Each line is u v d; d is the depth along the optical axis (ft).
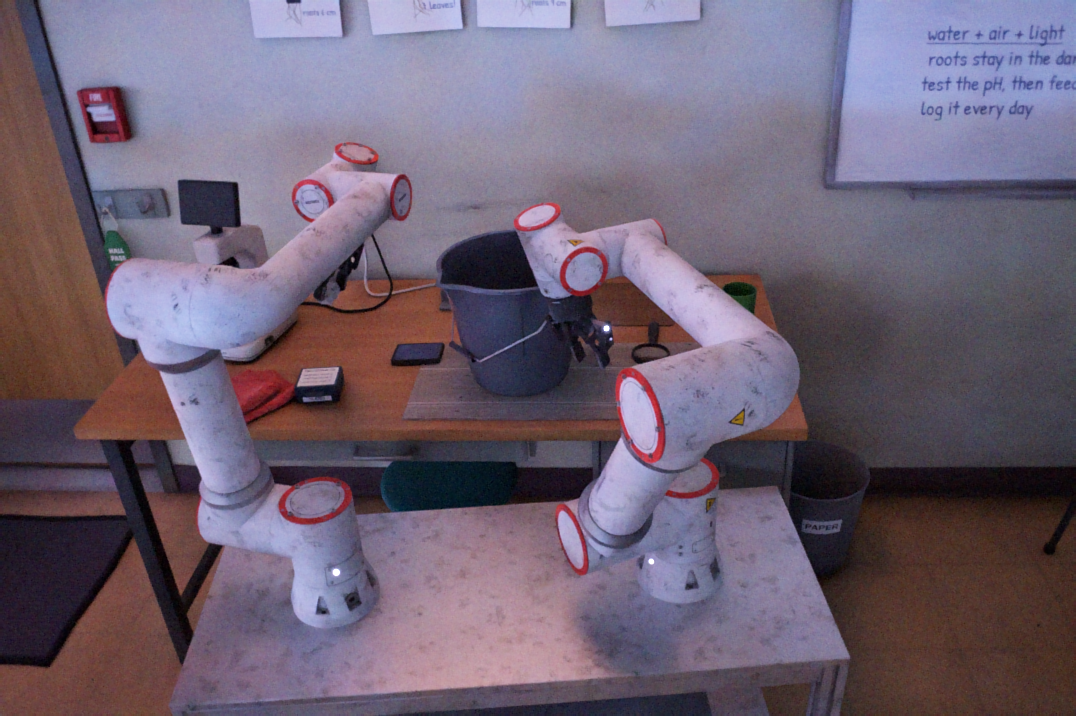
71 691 7.345
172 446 9.341
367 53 7.221
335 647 4.821
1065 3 6.626
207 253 6.580
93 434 6.224
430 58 7.210
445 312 7.449
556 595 5.082
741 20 6.909
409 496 7.005
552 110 7.357
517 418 6.052
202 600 8.207
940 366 8.286
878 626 7.574
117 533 9.048
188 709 4.546
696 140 7.400
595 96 7.277
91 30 7.256
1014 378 8.296
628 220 7.786
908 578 8.033
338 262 4.546
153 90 7.478
